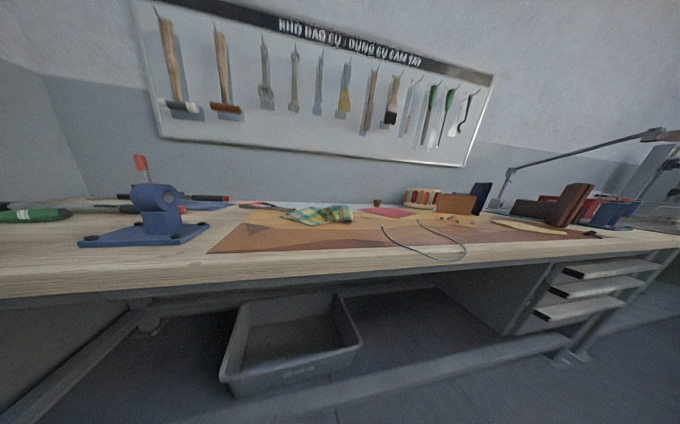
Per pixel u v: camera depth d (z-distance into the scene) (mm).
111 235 260
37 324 513
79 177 610
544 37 799
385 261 279
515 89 864
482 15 709
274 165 746
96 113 565
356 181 858
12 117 462
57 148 552
